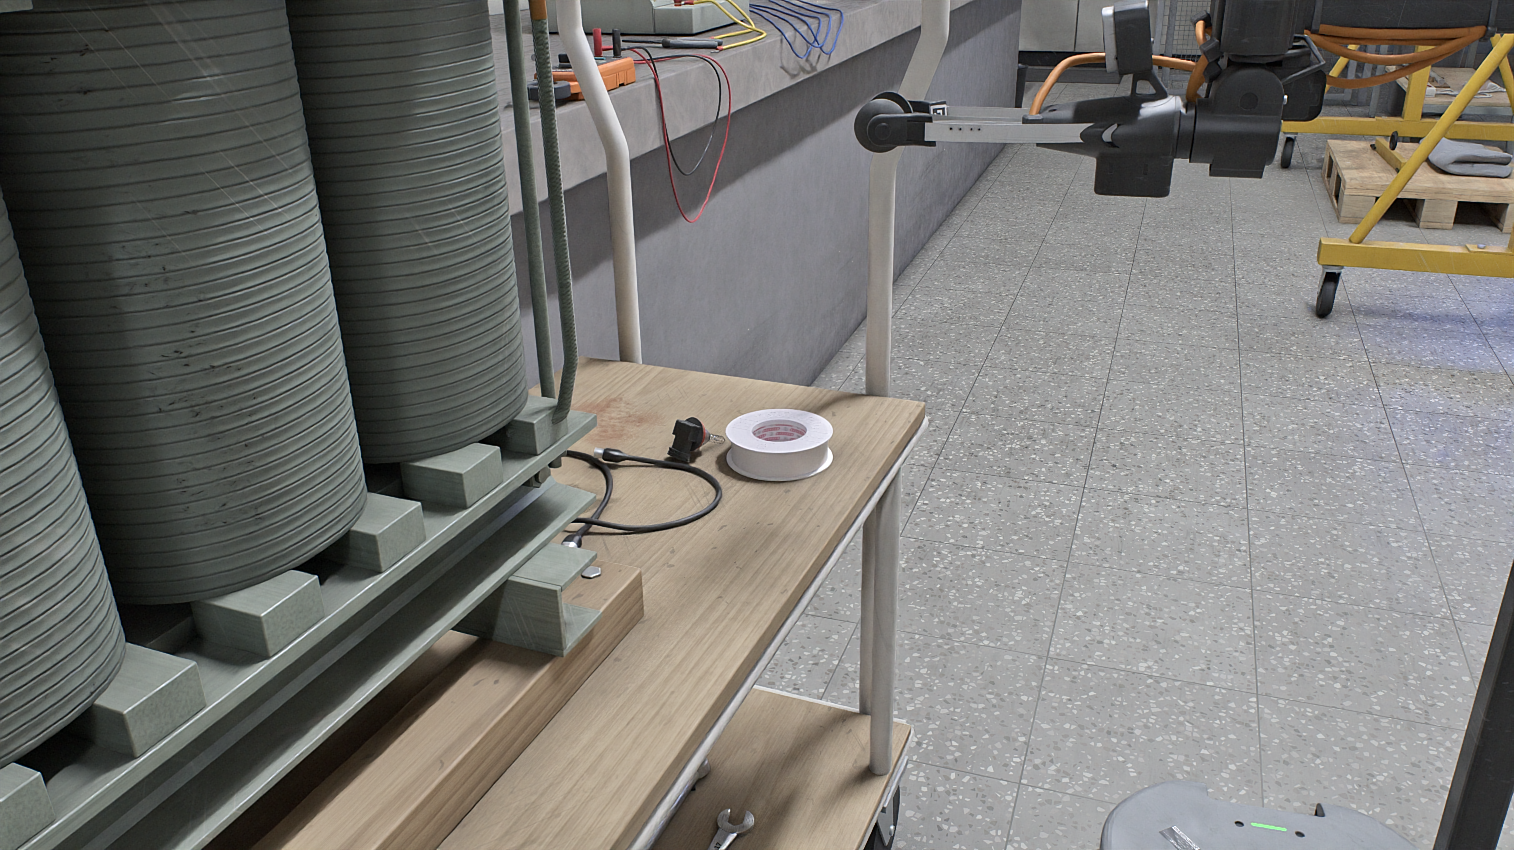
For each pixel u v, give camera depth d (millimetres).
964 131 859
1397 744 1615
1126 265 3707
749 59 1992
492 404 708
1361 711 1681
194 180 489
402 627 675
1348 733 1638
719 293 2188
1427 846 1442
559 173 695
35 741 452
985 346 3071
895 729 1365
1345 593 1963
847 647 1853
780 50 2135
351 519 607
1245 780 1556
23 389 434
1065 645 1845
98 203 472
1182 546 2115
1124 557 2084
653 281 1899
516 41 689
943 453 2488
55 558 453
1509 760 1001
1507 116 5940
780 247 2498
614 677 790
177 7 467
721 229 2158
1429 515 2199
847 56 2554
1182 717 1678
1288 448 2474
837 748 1337
